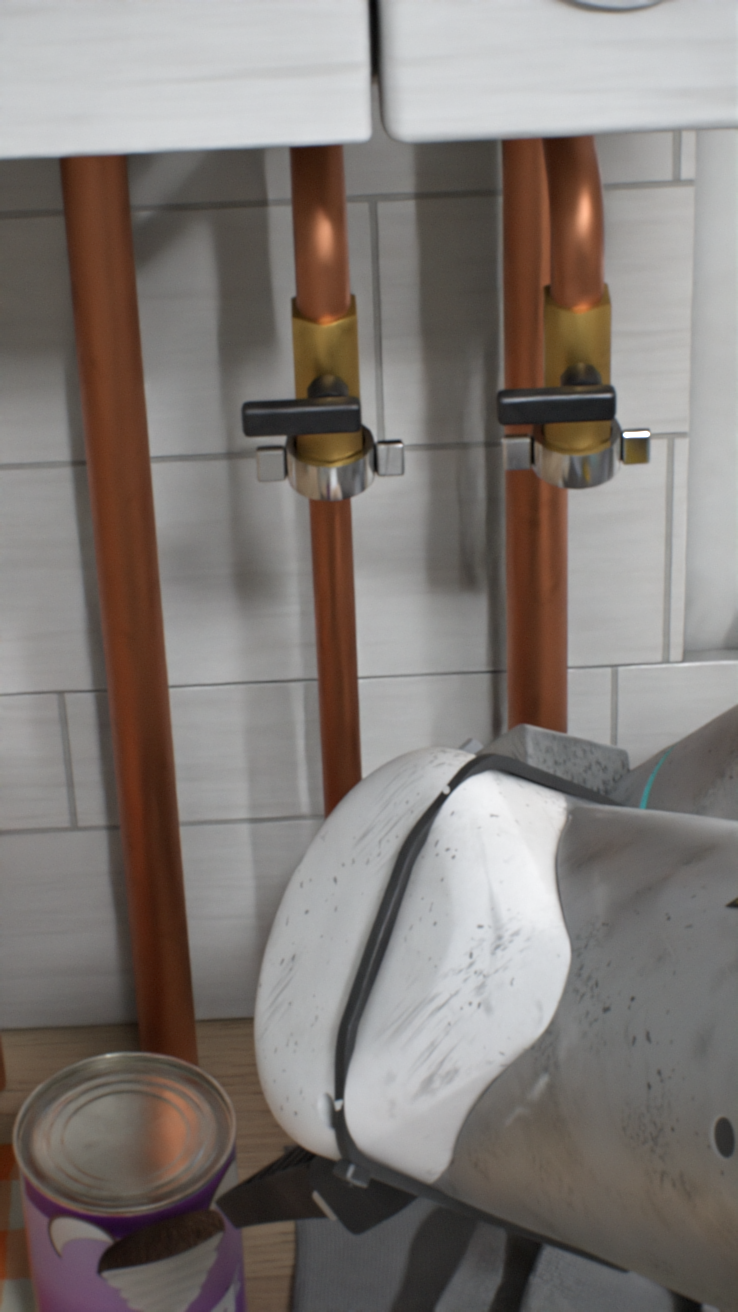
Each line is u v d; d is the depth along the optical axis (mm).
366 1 873
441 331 1271
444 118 891
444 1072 820
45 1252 1259
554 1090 792
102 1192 1239
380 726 1374
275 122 890
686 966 759
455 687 1365
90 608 1336
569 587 1339
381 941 843
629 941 783
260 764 1383
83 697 1360
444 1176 856
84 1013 1454
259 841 1405
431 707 1370
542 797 862
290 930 891
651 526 1324
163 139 891
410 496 1312
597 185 1025
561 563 1287
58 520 1312
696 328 1286
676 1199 753
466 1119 832
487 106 889
